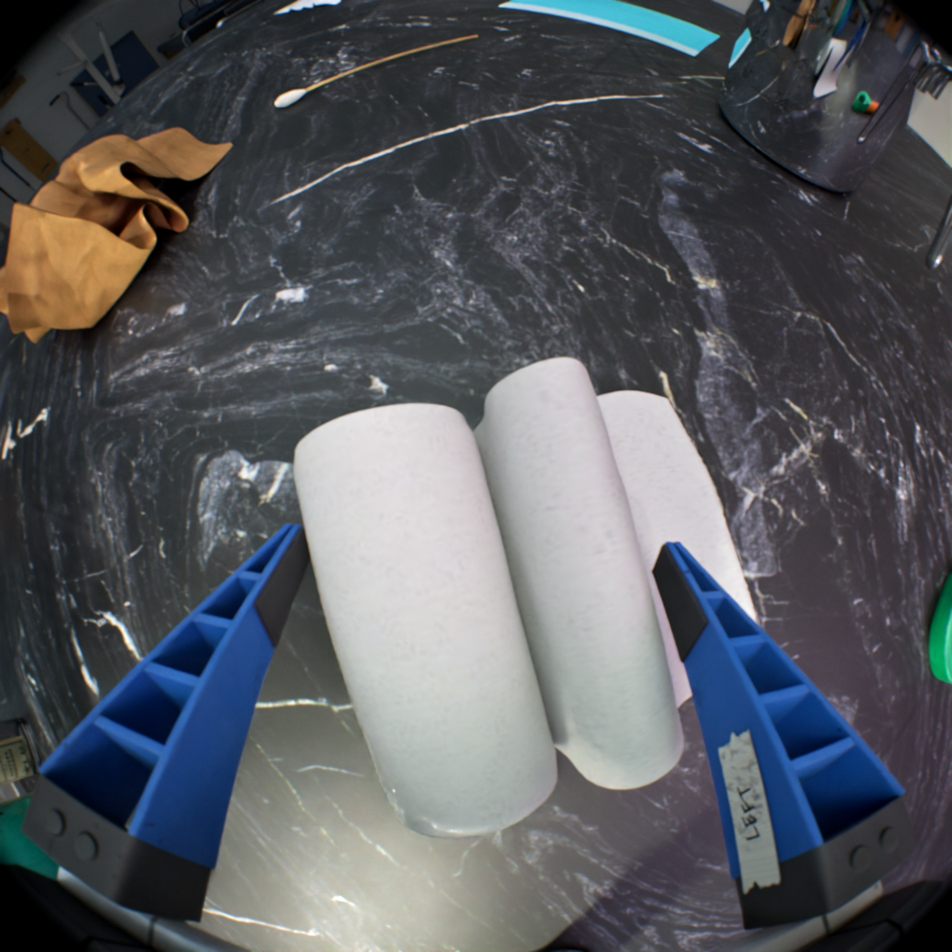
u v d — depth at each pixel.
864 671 0.107
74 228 0.115
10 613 0.144
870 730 0.101
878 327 0.130
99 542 0.143
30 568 0.147
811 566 0.118
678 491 0.126
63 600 0.141
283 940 0.100
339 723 0.123
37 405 0.167
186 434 0.147
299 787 0.119
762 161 0.151
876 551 0.115
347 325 0.148
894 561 0.113
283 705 0.125
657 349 0.136
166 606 0.135
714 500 0.123
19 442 0.165
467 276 0.147
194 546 0.138
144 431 0.150
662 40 0.179
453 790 0.075
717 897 0.094
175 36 1.198
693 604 0.079
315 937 0.101
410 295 0.148
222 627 0.064
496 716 0.082
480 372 0.140
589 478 0.083
